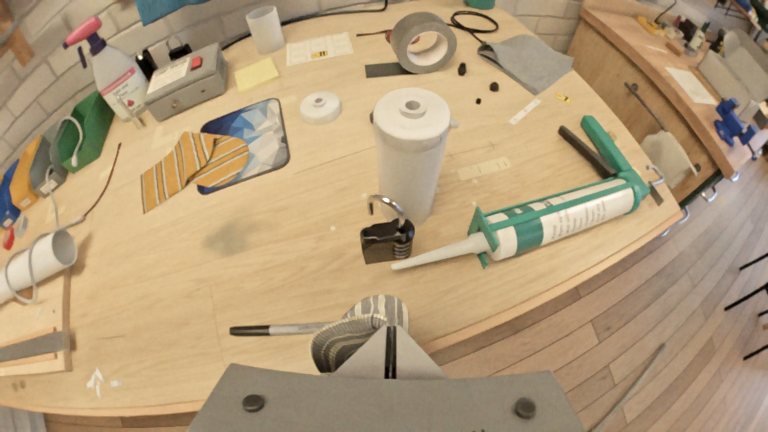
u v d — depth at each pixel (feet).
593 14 2.149
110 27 1.232
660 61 1.853
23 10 0.544
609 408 3.051
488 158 1.274
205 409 0.215
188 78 1.344
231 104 1.495
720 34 1.785
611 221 1.126
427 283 1.043
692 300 3.586
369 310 0.989
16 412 1.757
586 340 3.546
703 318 3.399
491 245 0.927
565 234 0.985
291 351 0.946
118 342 0.923
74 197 1.284
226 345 0.949
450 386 0.268
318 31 1.803
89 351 0.887
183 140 1.338
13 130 1.171
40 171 1.273
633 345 3.420
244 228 1.152
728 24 2.417
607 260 1.049
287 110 1.439
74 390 0.784
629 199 1.001
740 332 3.070
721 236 4.085
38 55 0.938
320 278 1.059
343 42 1.708
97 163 1.392
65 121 1.363
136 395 0.830
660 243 4.122
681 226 4.249
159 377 0.876
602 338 3.532
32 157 1.231
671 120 1.864
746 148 1.419
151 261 1.092
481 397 0.251
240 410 0.223
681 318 3.480
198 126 1.436
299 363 0.928
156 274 1.066
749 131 1.120
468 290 1.027
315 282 1.053
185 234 1.147
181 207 1.208
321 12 1.940
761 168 5.109
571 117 1.402
